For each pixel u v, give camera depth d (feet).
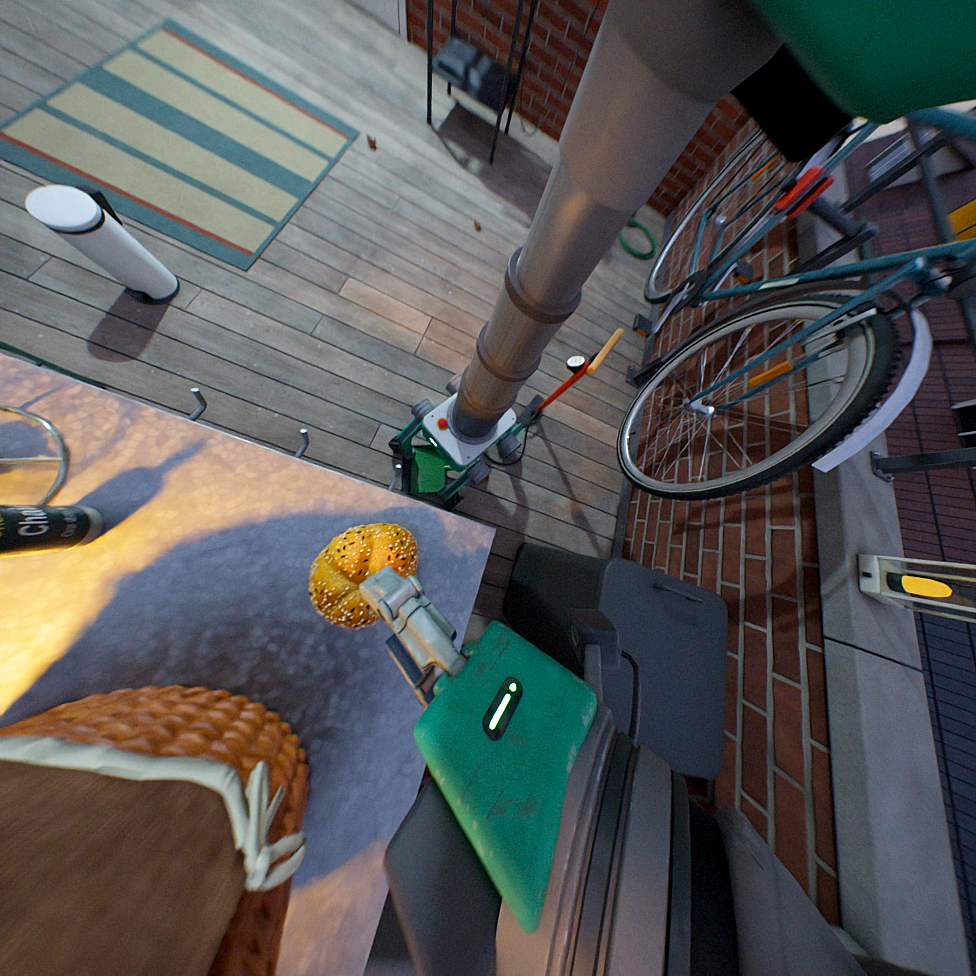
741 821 0.182
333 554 0.650
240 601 0.694
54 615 0.600
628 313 5.641
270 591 0.715
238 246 3.681
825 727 1.806
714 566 2.811
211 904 0.312
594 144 0.595
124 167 3.491
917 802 1.621
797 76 0.604
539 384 4.612
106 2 3.915
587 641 0.432
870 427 1.493
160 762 0.394
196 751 0.484
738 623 2.449
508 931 0.175
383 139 4.809
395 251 4.380
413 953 0.182
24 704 0.561
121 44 3.844
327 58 4.845
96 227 2.551
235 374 3.352
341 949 0.613
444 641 0.354
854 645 1.781
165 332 3.238
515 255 1.037
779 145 0.670
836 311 1.710
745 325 2.452
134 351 3.112
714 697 1.940
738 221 4.341
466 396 1.888
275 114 4.283
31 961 0.227
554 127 5.998
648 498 3.995
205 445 0.744
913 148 2.885
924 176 2.711
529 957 0.164
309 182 4.193
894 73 0.303
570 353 4.959
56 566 0.616
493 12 4.922
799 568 2.205
